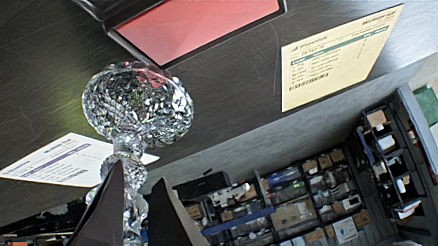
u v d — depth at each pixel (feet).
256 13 0.731
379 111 17.041
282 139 17.129
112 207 0.391
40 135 1.033
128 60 0.822
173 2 0.611
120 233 0.361
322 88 1.526
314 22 0.938
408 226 22.331
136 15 0.601
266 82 1.252
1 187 1.369
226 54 0.958
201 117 1.377
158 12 0.624
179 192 9.359
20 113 0.862
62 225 8.934
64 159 1.294
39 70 0.723
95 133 1.172
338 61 1.272
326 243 27.195
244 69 1.088
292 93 1.452
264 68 1.130
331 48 1.135
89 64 0.778
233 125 1.625
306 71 1.263
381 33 1.143
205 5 0.650
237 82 1.167
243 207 28.290
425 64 13.193
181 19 0.668
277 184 29.787
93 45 0.717
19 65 0.676
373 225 26.387
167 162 1.873
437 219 15.714
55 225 12.538
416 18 1.117
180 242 0.453
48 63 0.713
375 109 17.002
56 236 11.267
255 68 1.108
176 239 0.461
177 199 0.514
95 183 1.788
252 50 0.985
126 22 0.624
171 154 1.747
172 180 17.725
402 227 23.402
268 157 20.784
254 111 1.529
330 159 26.348
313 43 1.054
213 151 14.649
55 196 1.806
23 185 1.444
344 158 28.681
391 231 25.748
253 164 21.348
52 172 1.392
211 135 1.660
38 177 1.392
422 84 16.954
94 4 0.589
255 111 1.534
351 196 25.823
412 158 15.757
